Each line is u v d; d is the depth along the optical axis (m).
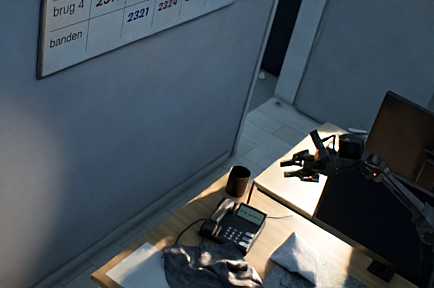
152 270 2.124
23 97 2.156
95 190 2.850
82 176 2.704
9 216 2.413
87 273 3.014
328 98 4.474
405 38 3.992
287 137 4.349
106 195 2.954
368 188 2.110
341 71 4.339
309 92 4.549
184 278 2.101
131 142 2.910
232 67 3.422
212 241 2.297
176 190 3.561
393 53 4.073
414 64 4.017
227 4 3.004
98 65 2.420
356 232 2.203
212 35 3.060
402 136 2.376
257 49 3.582
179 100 3.101
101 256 3.119
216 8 2.935
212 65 3.214
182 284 2.097
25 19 1.990
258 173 3.944
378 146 2.451
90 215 2.921
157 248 2.211
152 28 2.576
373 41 4.125
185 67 2.991
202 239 2.260
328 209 2.233
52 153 2.447
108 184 2.920
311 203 2.600
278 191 2.618
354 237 2.215
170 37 2.752
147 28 2.547
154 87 2.844
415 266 2.119
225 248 2.269
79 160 2.626
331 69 4.379
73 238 2.893
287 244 2.291
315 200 2.621
